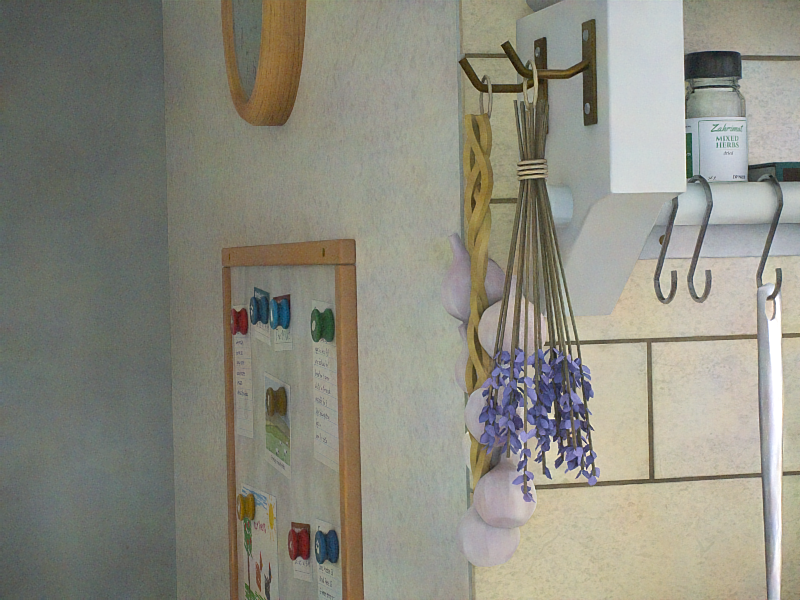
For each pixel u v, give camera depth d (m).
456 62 1.271
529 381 1.099
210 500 2.396
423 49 1.351
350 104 1.578
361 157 1.545
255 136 2.015
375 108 1.494
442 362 1.325
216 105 2.263
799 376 1.332
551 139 1.209
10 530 2.668
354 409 1.574
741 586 1.322
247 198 2.073
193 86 2.441
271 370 1.918
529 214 1.114
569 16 1.170
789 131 1.327
